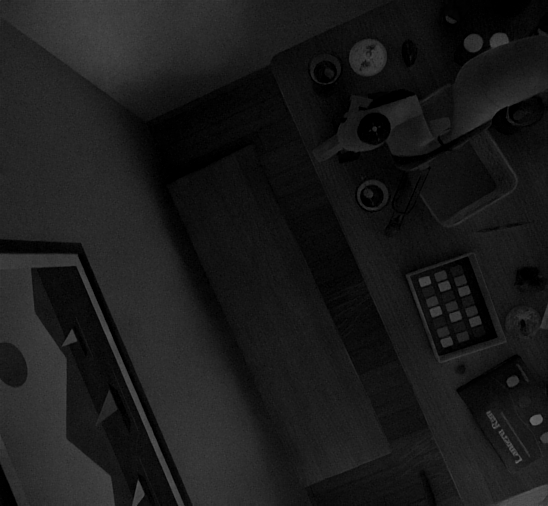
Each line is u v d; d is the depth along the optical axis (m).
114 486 0.807
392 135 1.183
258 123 2.198
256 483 1.554
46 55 1.379
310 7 1.792
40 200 1.008
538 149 1.420
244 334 1.792
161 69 1.779
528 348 1.430
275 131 2.193
